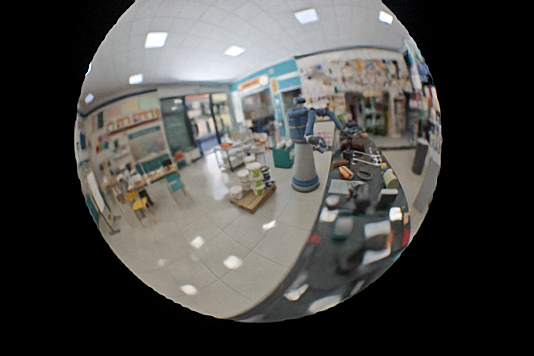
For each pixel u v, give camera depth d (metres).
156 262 0.442
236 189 1.968
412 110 1.940
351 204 0.438
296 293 0.104
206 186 2.794
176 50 2.412
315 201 1.666
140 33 0.806
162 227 1.253
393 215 0.189
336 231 0.295
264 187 2.175
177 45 2.199
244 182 2.110
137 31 0.656
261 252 0.978
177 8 0.847
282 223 1.407
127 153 2.967
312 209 1.517
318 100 4.809
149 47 1.539
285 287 0.114
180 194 2.442
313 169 1.959
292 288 0.107
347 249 0.215
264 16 1.966
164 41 1.713
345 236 0.258
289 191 2.126
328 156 3.150
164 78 3.797
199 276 0.534
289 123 1.916
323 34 2.695
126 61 1.256
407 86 1.488
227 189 2.568
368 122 3.455
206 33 2.218
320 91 4.582
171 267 0.506
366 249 0.104
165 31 1.369
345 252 0.197
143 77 2.729
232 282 0.536
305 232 1.145
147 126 3.897
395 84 2.131
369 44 2.285
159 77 3.480
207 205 2.025
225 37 2.690
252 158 2.267
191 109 5.898
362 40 2.248
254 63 5.295
